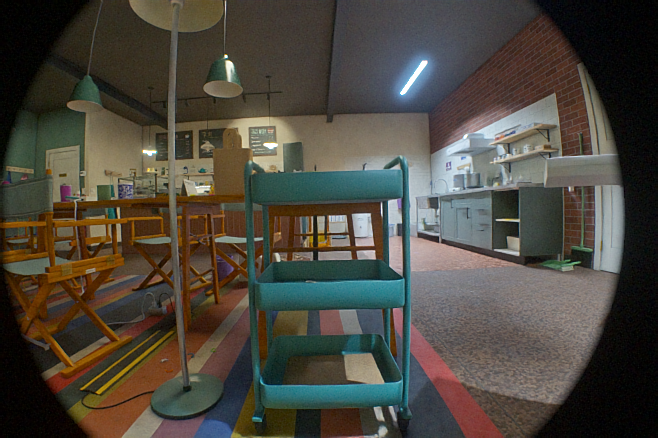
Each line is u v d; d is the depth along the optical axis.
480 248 3.609
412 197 6.499
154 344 1.282
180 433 0.724
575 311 1.407
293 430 0.755
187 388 0.891
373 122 6.475
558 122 2.682
